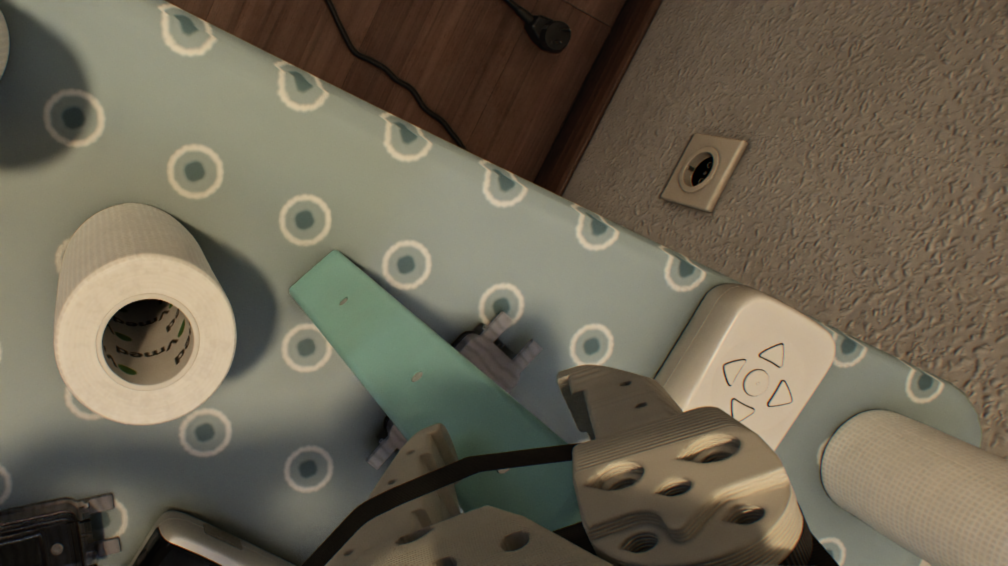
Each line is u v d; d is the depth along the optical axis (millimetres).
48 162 286
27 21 276
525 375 342
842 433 374
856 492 363
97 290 223
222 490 324
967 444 350
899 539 351
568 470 159
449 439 180
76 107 285
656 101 1137
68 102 284
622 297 344
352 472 334
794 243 862
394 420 208
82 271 231
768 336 336
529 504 159
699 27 1120
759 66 999
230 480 324
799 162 896
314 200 308
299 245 311
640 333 349
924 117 796
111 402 230
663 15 1198
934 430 361
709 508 92
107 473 313
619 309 344
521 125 1272
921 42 830
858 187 825
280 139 301
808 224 857
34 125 283
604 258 338
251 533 330
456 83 1237
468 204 322
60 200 290
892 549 398
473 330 333
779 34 991
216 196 301
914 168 784
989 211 716
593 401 154
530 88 1263
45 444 306
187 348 238
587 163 1218
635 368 352
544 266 334
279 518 331
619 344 348
